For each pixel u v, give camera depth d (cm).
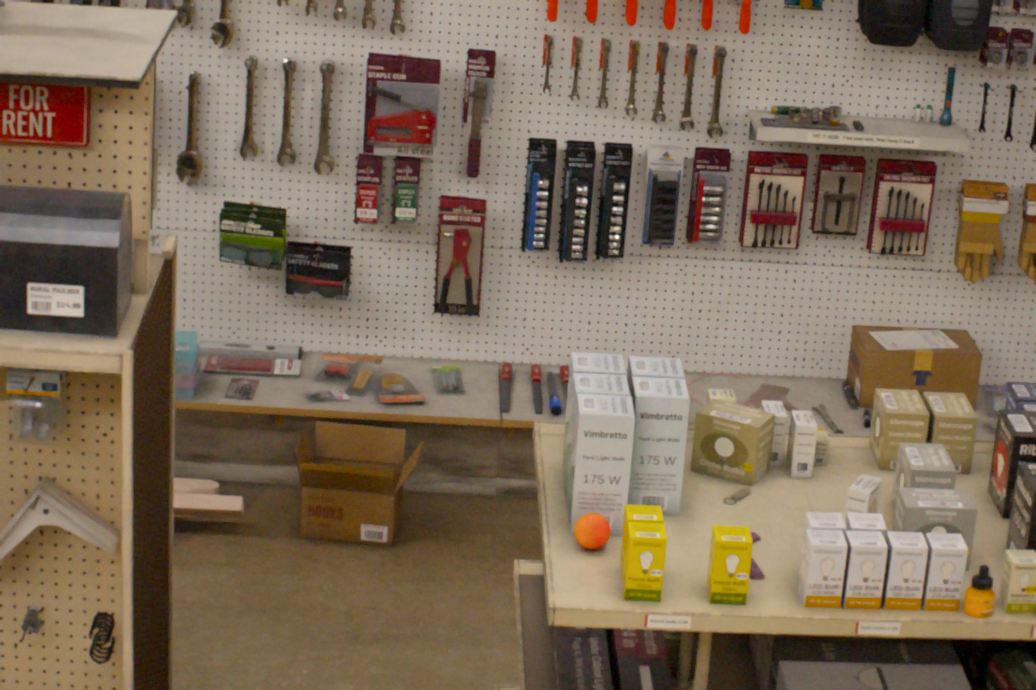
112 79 351.9
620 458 396.8
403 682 514.8
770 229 629.3
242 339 632.8
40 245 358.1
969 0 602.0
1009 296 646.0
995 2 615.6
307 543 579.8
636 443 406.6
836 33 621.5
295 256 618.0
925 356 626.1
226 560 566.0
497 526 599.9
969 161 634.2
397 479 597.5
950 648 411.6
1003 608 383.3
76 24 382.1
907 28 603.8
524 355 640.1
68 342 359.6
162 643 424.8
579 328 639.1
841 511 418.2
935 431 436.0
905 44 606.4
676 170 620.7
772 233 627.4
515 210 628.4
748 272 638.2
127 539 365.3
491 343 638.4
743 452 425.4
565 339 639.7
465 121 615.7
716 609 376.0
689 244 634.8
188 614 536.3
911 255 635.0
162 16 392.6
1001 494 421.9
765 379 643.7
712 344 643.3
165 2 599.0
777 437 433.9
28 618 390.6
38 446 389.2
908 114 629.2
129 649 370.7
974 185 628.9
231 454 609.9
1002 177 636.2
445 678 518.4
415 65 605.7
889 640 414.6
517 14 613.6
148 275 385.1
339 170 621.7
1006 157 634.7
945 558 378.6
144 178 377.7
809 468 431.4
